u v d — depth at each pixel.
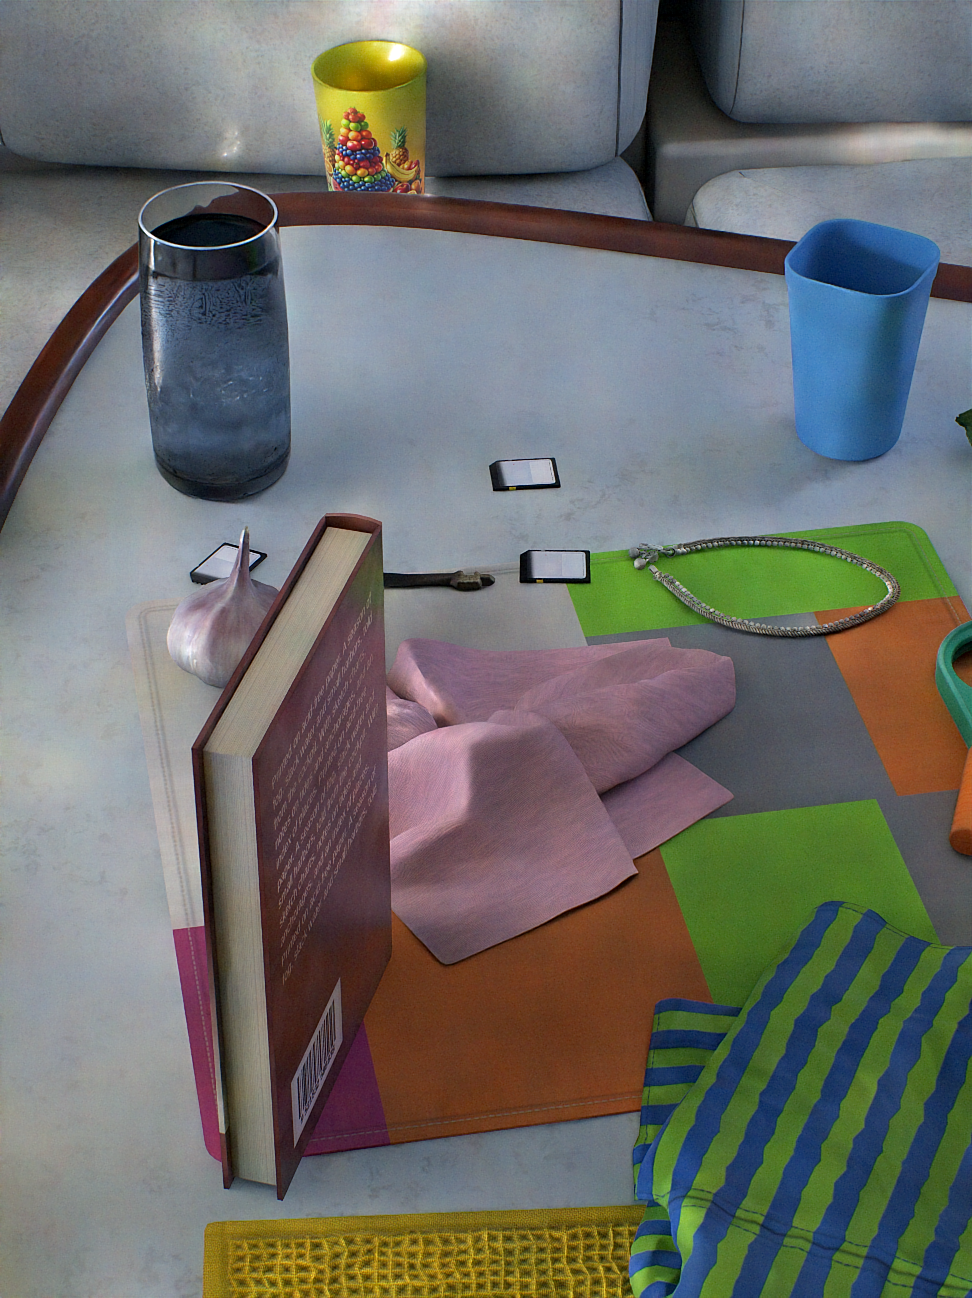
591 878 1.203
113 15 2.140
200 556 1.386
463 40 2.140
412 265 1.598
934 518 1.412
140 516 1.412
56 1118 1.105
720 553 1.387
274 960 1.008
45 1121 1.104
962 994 1.138
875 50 2.248
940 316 1.557
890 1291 1.014
